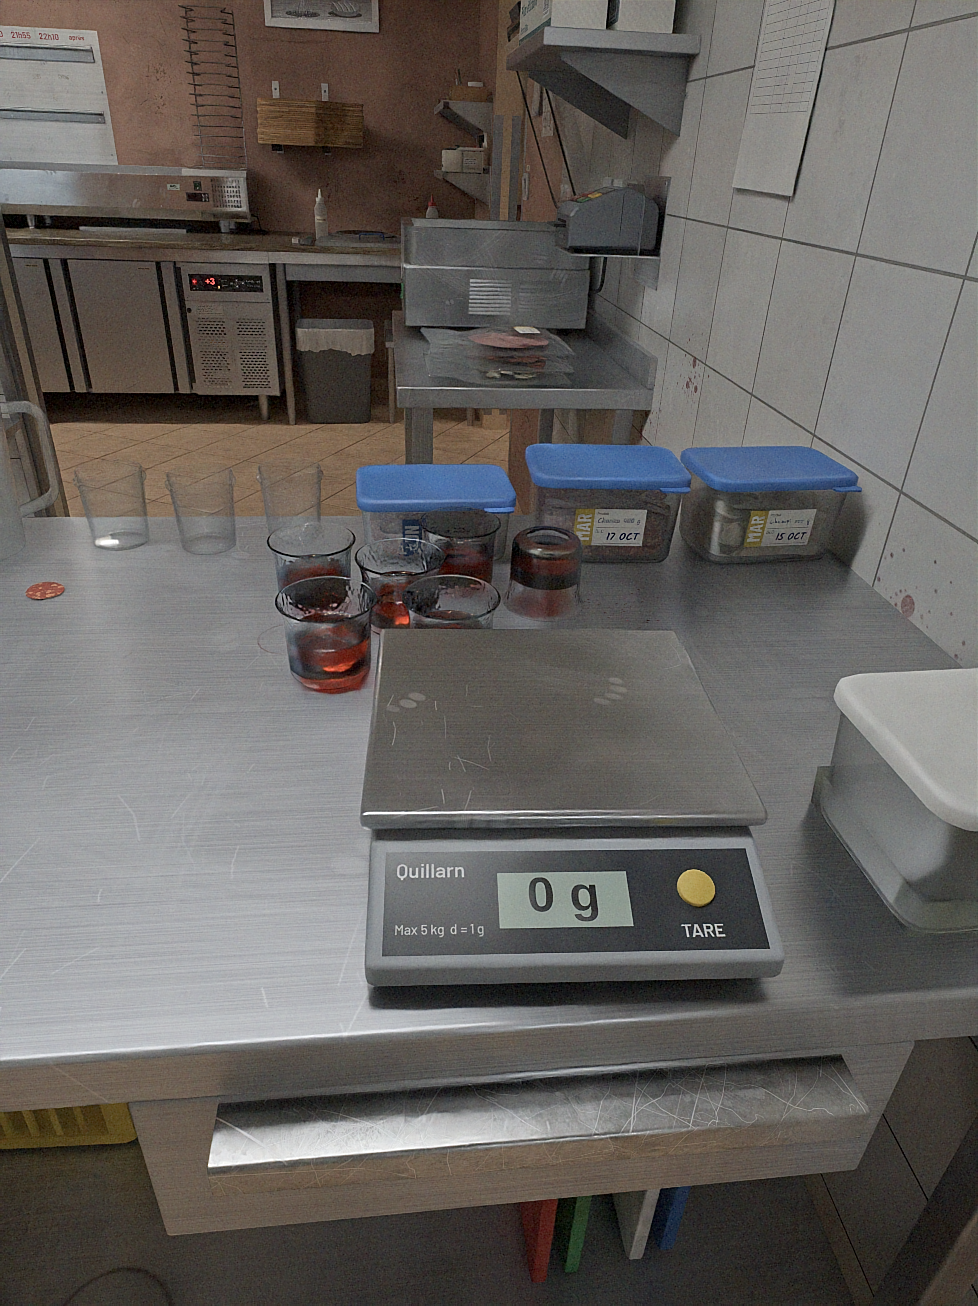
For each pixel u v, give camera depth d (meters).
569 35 1.328
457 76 4.455
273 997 0.431
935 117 0.784
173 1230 0.489
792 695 0.697
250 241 4.136
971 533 0.748
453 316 2.022
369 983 0.425
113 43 4.232
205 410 4.697
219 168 4.249
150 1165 0.454
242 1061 0.412
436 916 0.435
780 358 1.103
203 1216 0.485
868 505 0.908
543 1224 0.822
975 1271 0.698
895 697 0.520
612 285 1.909
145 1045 0.406
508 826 0.464
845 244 0.941
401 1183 0.490
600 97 1.731
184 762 0.593
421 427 1.642
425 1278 0.901
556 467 0.886
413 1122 0.428
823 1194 1.039
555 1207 0.808
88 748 0.602
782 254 1.091
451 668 0.589
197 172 4.217
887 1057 0.477
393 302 4.984
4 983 0.432
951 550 0.775
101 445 4.087
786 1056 0.466
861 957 0.467
